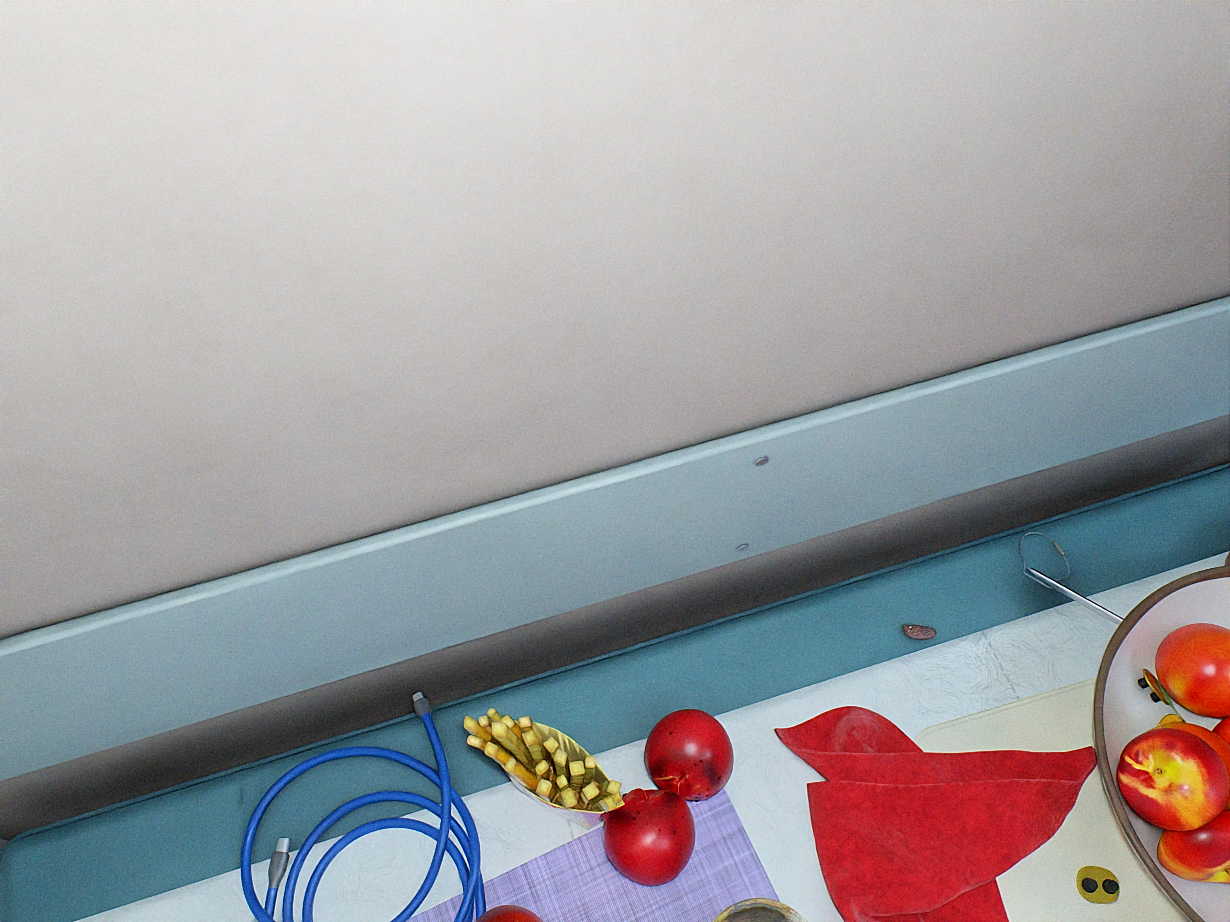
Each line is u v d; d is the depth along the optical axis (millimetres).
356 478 530
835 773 733
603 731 774
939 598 826
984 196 486
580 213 409
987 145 453
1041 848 717
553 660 887
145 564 539
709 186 419
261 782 760
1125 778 659
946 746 758
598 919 700
